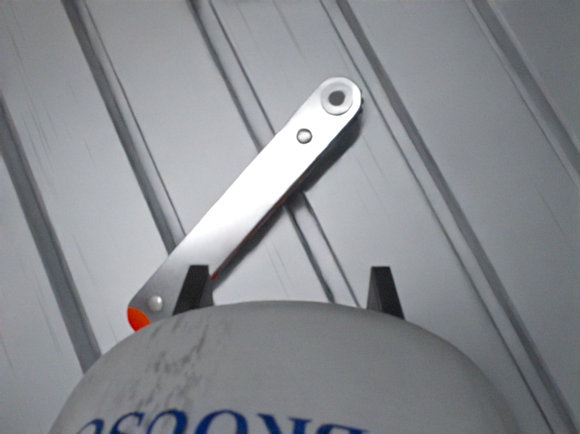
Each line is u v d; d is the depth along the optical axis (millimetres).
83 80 205
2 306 195
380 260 180
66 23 209
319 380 52
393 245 180
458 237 189
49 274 196
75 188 198
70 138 202
